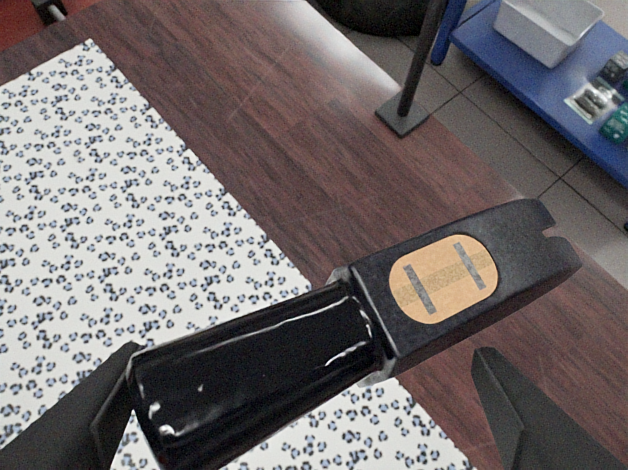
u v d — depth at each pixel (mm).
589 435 89
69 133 778
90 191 742
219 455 94
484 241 115
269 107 816
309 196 757
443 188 774
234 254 715
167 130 789
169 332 668
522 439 92
